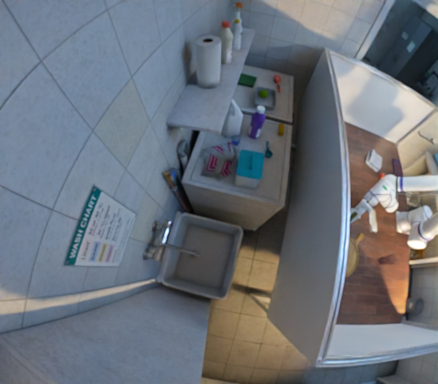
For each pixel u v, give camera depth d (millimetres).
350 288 1120
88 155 380
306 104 1440
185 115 773
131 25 350
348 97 1442
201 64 716
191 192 1163
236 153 1069
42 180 265
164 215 1048
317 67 1259
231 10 1126
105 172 460
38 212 265
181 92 827
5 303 178
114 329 400
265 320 1731
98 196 446
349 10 851
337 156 766
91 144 380
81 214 394
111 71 362
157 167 804
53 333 250
